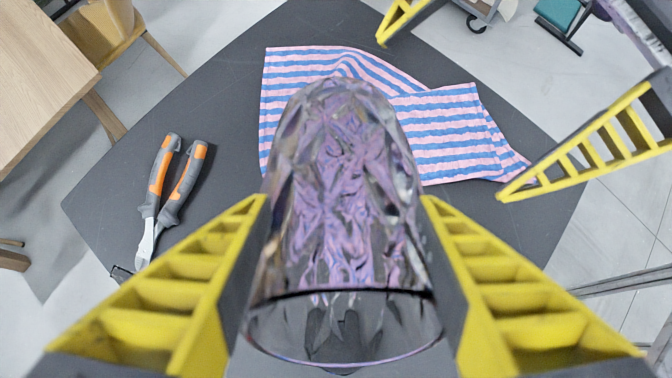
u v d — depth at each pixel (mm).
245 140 527
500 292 76
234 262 88
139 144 514
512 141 560
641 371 50
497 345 61
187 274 89
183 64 1767
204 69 565
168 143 487
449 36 1946
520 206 524
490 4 1826
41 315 1301
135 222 475
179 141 496
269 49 580
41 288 1340
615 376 50
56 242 1416
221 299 75
